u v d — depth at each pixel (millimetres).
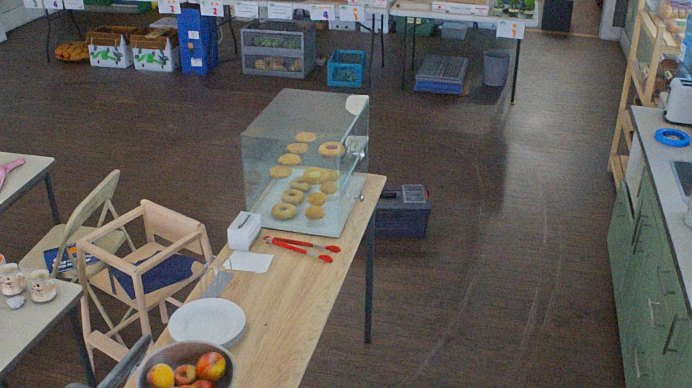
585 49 7223
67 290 2331
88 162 4805
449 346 3170
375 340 3207
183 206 4275
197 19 6108
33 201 4316
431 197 4393
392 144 5080
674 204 2519
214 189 4469
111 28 6743
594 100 5913
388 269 3706
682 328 2109
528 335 3234
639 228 2769
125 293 2628
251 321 2008
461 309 3409
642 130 3119
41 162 3194
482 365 3058
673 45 3524
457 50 7095
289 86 6128
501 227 4082
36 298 2248
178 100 5836
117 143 5081
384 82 6230
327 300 2098
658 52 3558
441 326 3295
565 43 7398
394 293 3522
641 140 3034
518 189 4492
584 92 6081
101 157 4875
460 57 6362
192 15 6099
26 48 7230
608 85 6256
